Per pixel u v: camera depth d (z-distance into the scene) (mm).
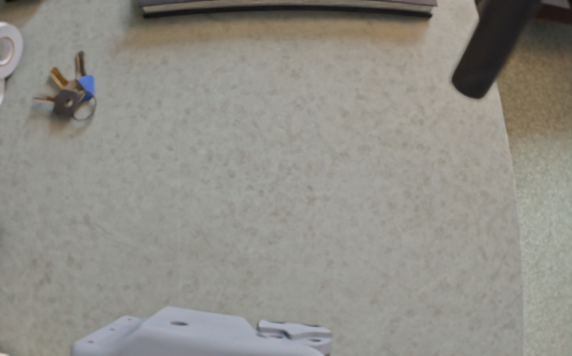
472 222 271
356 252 264
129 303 251
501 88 1066
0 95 264
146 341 72
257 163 268
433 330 259
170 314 87
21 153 260
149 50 275
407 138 276
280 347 75
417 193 271
